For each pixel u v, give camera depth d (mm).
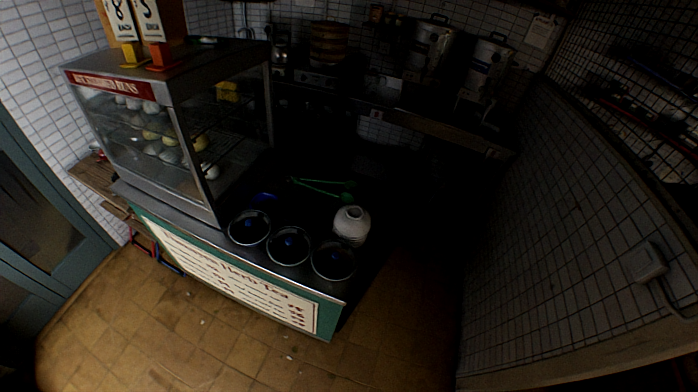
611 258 546
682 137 964
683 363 557
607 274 544
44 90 722
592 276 599
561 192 883
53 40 675
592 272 604
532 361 712
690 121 962
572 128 886
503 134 1514
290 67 1665
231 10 1665
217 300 1340
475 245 1640
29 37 577
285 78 1657
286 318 1060
